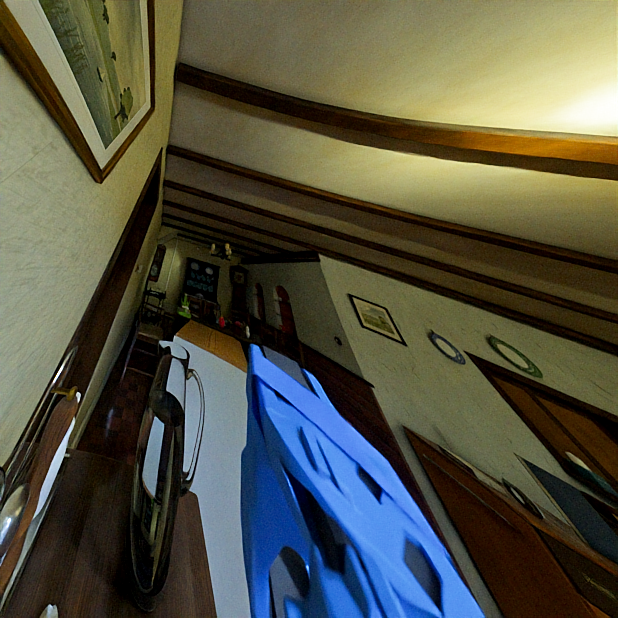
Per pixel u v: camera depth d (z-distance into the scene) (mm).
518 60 723
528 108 827
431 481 1815
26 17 176
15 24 167
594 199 1122
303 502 111
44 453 334
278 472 115
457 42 690
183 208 2511
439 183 1168
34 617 310
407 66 740
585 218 1226
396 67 744
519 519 1557
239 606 920
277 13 669
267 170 1397
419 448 1827
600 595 1487
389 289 2625
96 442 1410
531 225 1335
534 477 1773
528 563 1552
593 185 1061
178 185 1969
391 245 1969
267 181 1432
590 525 1703
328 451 108
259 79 848
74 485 401
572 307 1997
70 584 329
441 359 2296
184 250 4656
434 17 650
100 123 327
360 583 83
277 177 1432
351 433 122
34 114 207
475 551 1675
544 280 1843
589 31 679
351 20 661
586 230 1297
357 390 2044
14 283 262
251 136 1145
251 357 147
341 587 86
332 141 1044
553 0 635
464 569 1677
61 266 363
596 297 1879
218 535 975
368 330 2273
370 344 2199
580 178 1039
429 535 103
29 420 501
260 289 3914
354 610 83
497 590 1632
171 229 3690
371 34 681
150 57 441
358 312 2344
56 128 241
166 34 595
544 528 1542
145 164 832
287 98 854
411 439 1858
